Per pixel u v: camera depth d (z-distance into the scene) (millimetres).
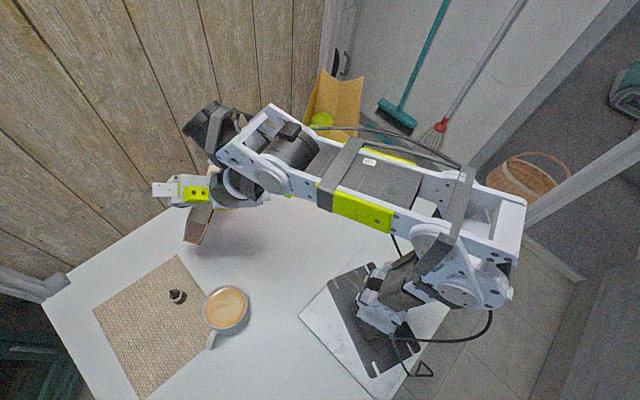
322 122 711
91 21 379
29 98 384
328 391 565
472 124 1502
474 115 1467
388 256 730
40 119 408
